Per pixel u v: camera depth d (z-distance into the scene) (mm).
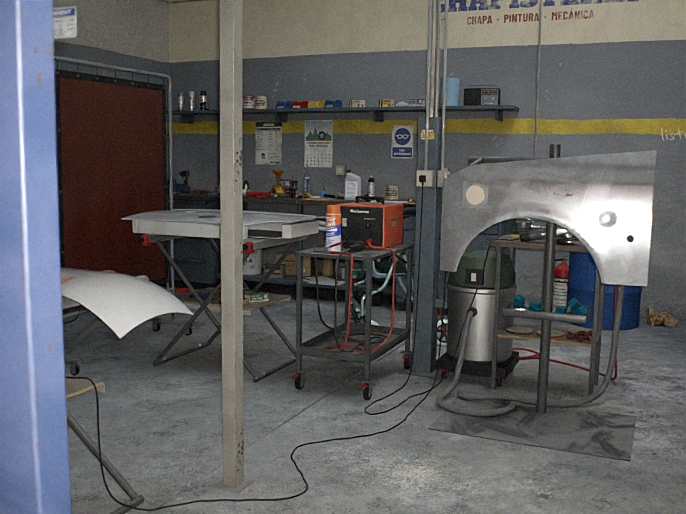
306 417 3561
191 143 7592
